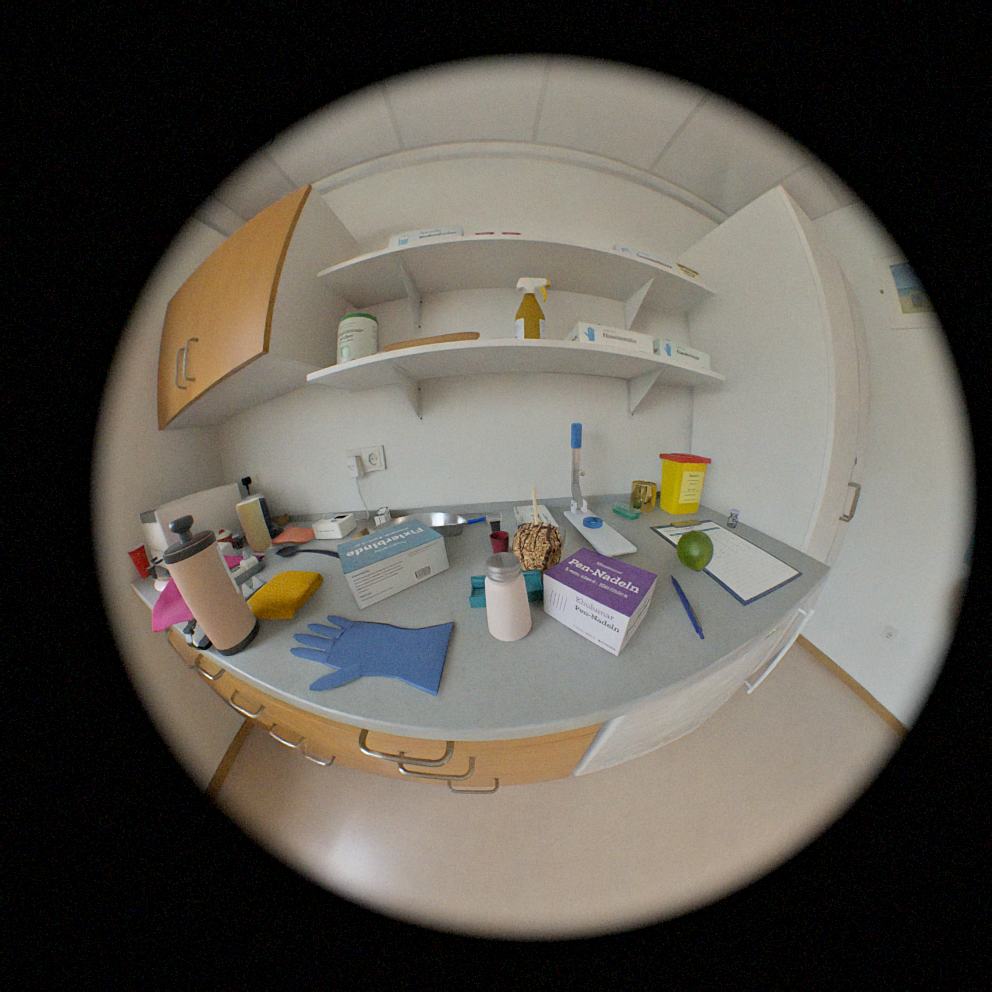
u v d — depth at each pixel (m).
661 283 0.429
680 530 0.500
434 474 0.663
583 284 0.499
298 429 0.531
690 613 0.242
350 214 0.287
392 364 0.397
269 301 0.177
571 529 0.555
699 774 0.323
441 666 0.195
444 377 0.585
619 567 0.271
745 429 0.494
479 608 0.297
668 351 0.466
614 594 0.223
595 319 0.587
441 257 0.344
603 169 0.325
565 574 0.266
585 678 0.187
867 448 0.352
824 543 0.354
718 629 0.211
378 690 0.154
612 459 0.733
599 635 0.222
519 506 0.704
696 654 0.186
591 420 0.685
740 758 0.304
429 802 0.306
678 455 0.623
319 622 0.220
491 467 0.684
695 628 0.218
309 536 0.474
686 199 0.366
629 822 0.234
